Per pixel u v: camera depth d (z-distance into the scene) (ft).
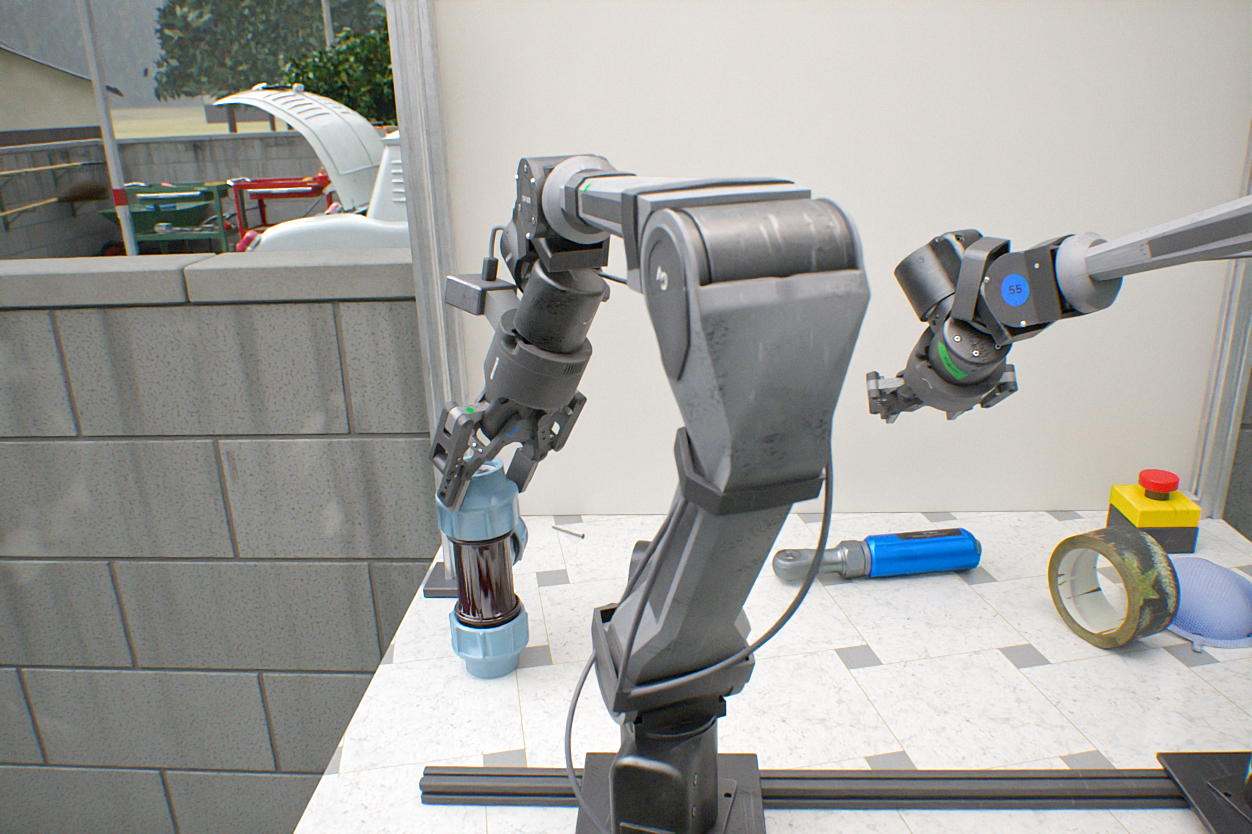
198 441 4.256
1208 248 1.856
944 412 3.553
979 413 3.546
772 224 1.273
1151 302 3.373
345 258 4.007
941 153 3.244
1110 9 3.062
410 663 2.816
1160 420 3.516
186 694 4.727
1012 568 3.240
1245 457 3.975
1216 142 3.179
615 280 2.316
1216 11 3.044
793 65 3.176
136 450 4.287
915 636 2.862
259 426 4.208
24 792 5.019
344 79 30.755
